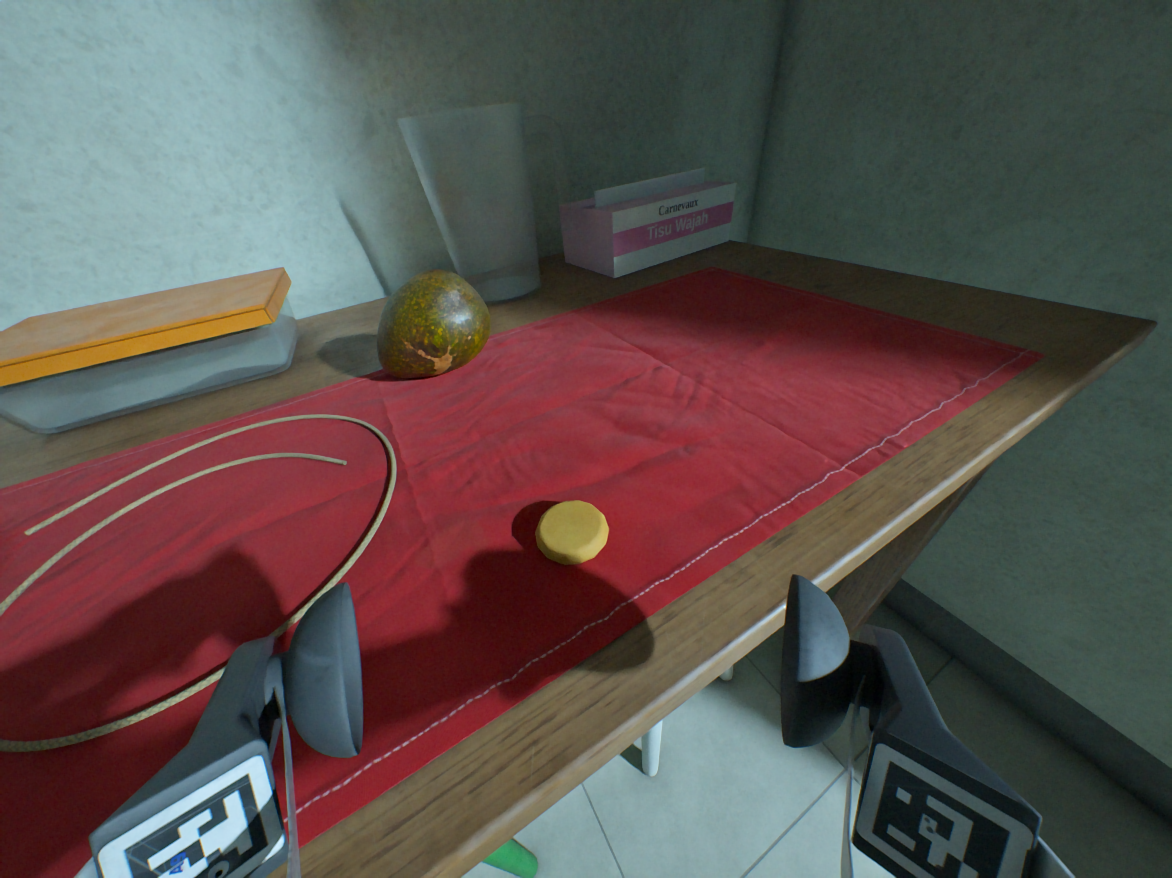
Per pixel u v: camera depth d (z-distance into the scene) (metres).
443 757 0.122
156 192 0.383
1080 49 0.397
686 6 0.528
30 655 0.162
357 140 0.435
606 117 0.550
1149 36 0.364
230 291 0.348
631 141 0.585
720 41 0.574
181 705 0.141
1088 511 0.522
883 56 0.524
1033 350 0.262
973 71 0.462
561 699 0.131
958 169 0.504
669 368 0.290
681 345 0.316
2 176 0.336
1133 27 0.369
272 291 0.341
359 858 0.106
